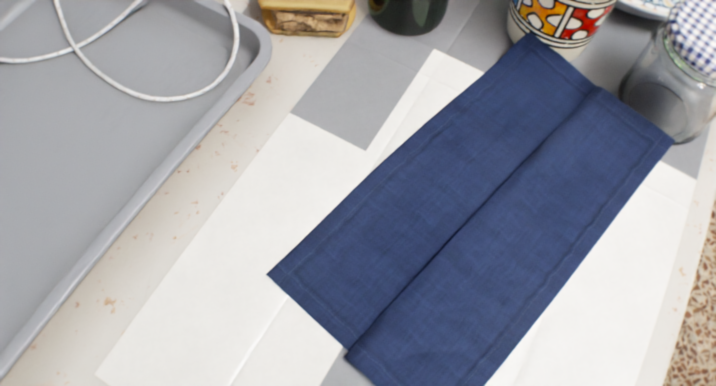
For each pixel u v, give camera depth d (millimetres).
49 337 317
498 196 368
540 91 417
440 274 342
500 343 327
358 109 401
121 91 394
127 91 391
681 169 395
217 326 327
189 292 335
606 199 374
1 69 398
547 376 323
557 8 379
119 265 340
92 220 348
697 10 351
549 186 377
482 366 320
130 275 338
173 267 341
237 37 398
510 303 339
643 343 334
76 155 368
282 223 359
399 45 430
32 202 351
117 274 337
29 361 309
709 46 336
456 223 364
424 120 400
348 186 373
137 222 354
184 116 387
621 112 397
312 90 407
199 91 393
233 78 403
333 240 354
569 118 403
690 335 1276
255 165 376
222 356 319
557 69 418
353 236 356
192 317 328
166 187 366
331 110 400
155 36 418
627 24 458
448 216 366
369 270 346
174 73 403
